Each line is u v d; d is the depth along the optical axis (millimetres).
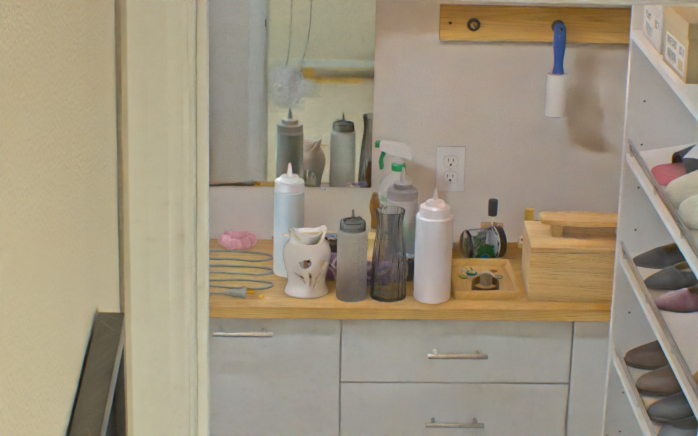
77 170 1367
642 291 3717
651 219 3958
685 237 3321
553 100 4300
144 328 1722
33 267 1133
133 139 1664
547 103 4314
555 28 4273
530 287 4084
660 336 3528
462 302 4079
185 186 1687
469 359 4099
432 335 4078
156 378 1739
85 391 1370
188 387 1751
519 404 4136
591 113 4403
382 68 4355
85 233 1427
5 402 1023
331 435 4148
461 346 4088
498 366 4106
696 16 3409
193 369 1754
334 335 4072
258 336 4026
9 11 1018
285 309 4030
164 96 1654
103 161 1561
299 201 4159
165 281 1710
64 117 1282
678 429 3562
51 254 1221
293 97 4365
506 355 4098
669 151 3876
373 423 4141
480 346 4089
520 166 4440
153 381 1739
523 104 4391
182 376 1745
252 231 4474
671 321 3589
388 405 4128
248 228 4471
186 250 1707
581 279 4077
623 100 4395
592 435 4166
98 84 1509
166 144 1669
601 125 4413
